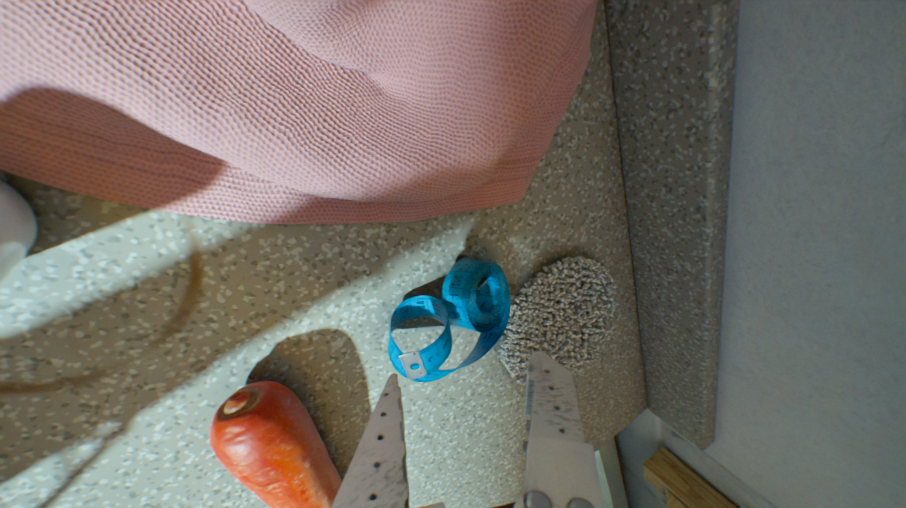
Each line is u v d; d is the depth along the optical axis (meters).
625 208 0.272
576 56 0.175
